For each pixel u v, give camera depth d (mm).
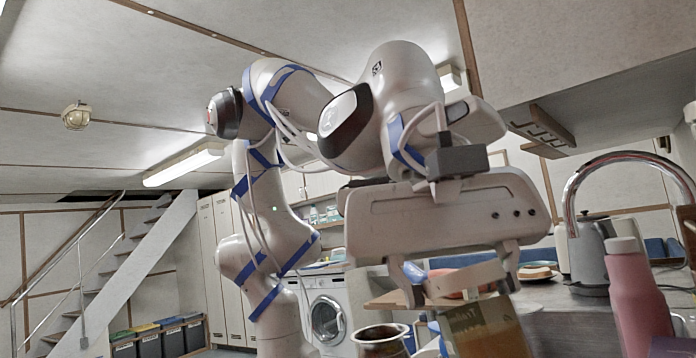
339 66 1971
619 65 536
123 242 4757
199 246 4822
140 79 1770
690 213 392
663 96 734
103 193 4704
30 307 3948
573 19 572
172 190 5419
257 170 823
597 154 2522
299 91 607
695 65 564
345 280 3134
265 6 1379
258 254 824
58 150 2566
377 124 420
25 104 1833
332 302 3213
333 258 3834
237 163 830
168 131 2540
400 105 391
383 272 3187
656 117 953
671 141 1415
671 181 1770
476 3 667
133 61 1605
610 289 459
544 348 958
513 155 2861
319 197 3766
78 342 3603
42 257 4107
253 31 1526
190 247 4969
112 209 4747
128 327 4635
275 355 799
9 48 1382
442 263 3179
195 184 4546
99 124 2229
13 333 3231
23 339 3857
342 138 437
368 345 555
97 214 4606
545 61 597
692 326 708
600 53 551
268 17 1449
